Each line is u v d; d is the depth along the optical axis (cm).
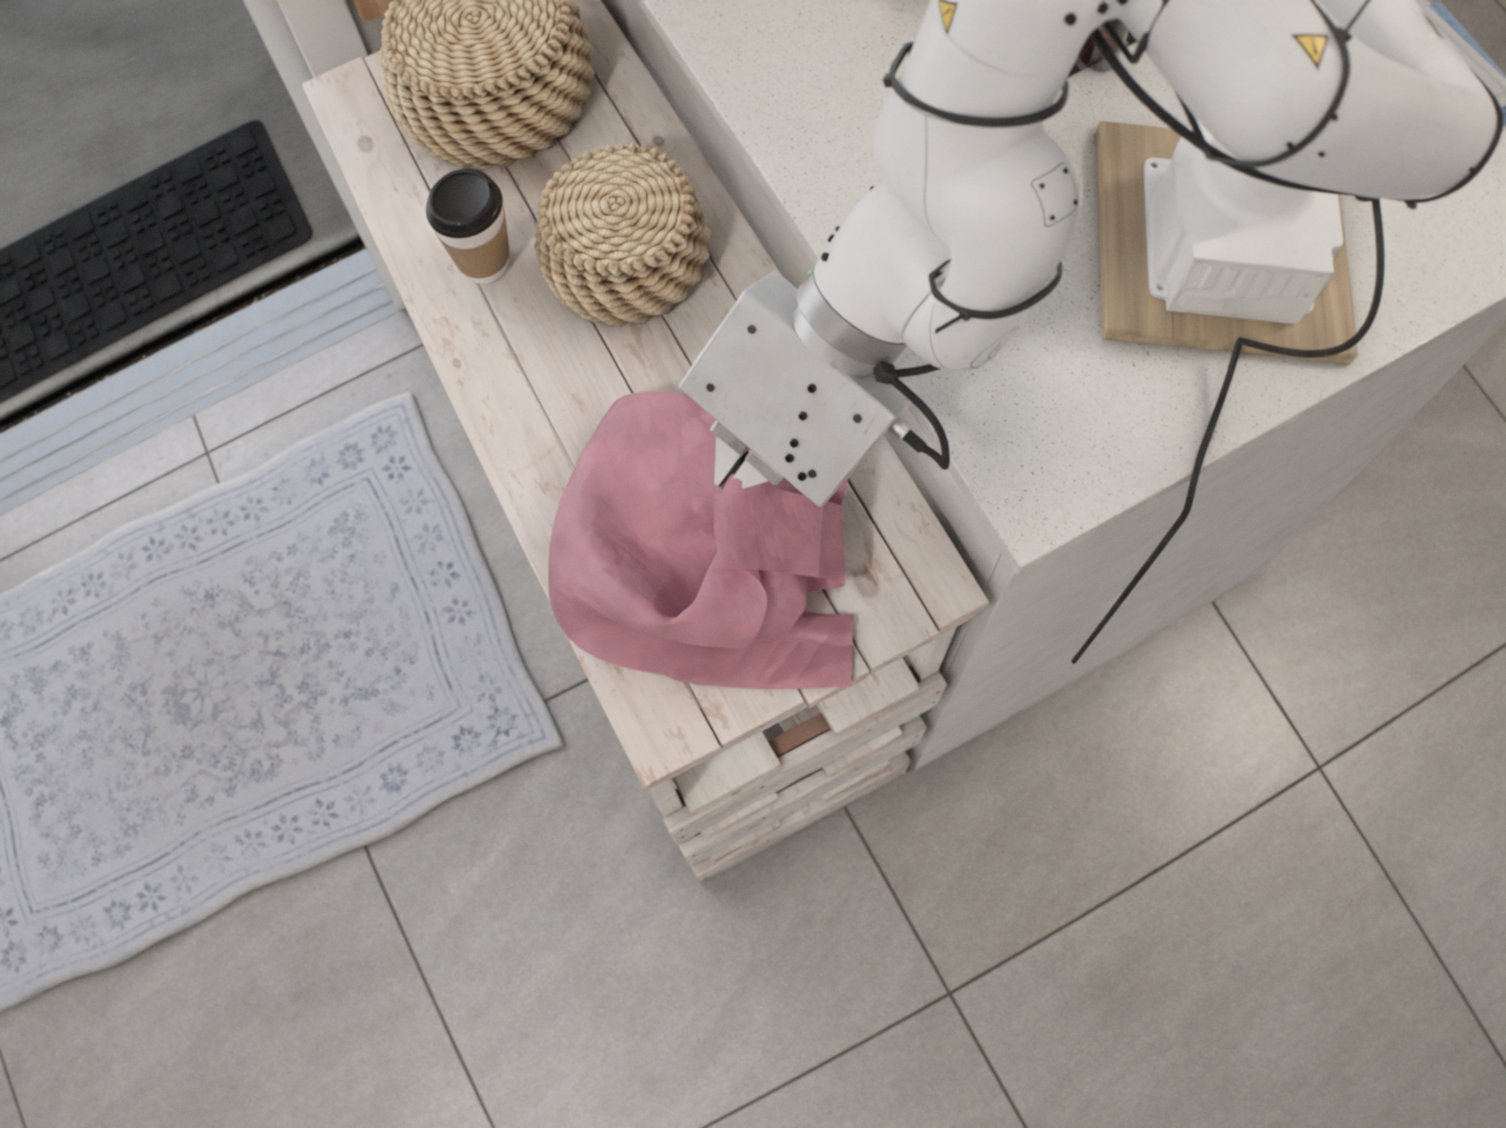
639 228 106.5
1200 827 169.4
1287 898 165.5
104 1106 159.8
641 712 101.1
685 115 123.8
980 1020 161.6
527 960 166.1
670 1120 158.4
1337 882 165.9
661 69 123.7
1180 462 92.6
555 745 175.3
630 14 124.4
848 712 126.2
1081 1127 156.2
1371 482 186.4
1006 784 172.5
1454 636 177.4
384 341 199.8
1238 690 175.9
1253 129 57.6
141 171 214.2
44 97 221.6
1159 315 95.3
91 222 209.7
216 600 184.7
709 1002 163.6
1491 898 164.0
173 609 184.3
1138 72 105.5
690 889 168.9
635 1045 161.9
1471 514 184.0
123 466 193.7
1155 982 162.4
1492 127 68.0
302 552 186.9
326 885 170.2
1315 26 55.8
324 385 197.4
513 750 175.2
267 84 219.8
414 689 179.1
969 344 74.9
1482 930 162.6
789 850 170.4
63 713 179.1
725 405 87.1
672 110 121.8
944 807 171.7
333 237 207.3
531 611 183.3
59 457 194.5
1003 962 164.3
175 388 197.8
